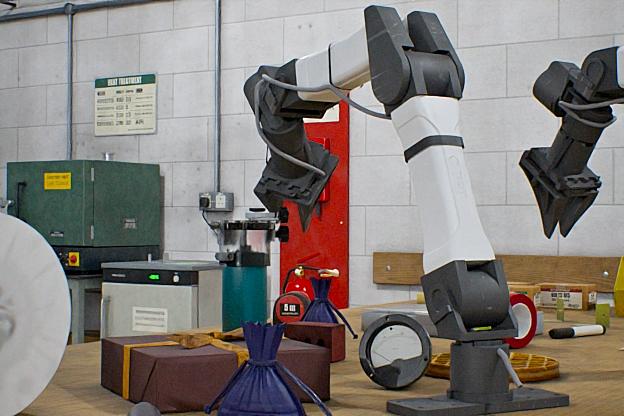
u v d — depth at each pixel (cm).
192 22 541.7
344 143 491.2
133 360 117.1
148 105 555.5
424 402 112.0
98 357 155.7
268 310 514.3
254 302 153.4
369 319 193.6
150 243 537.2
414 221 473.7
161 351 115.1
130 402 117.4
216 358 112.9
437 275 116.0
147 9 557.7
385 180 481.7
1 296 103.9
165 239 548.9
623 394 124.4
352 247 490.2
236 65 526.7
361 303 487.3
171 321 468.0
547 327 202.7
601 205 429.6
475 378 112.0
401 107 121.9
